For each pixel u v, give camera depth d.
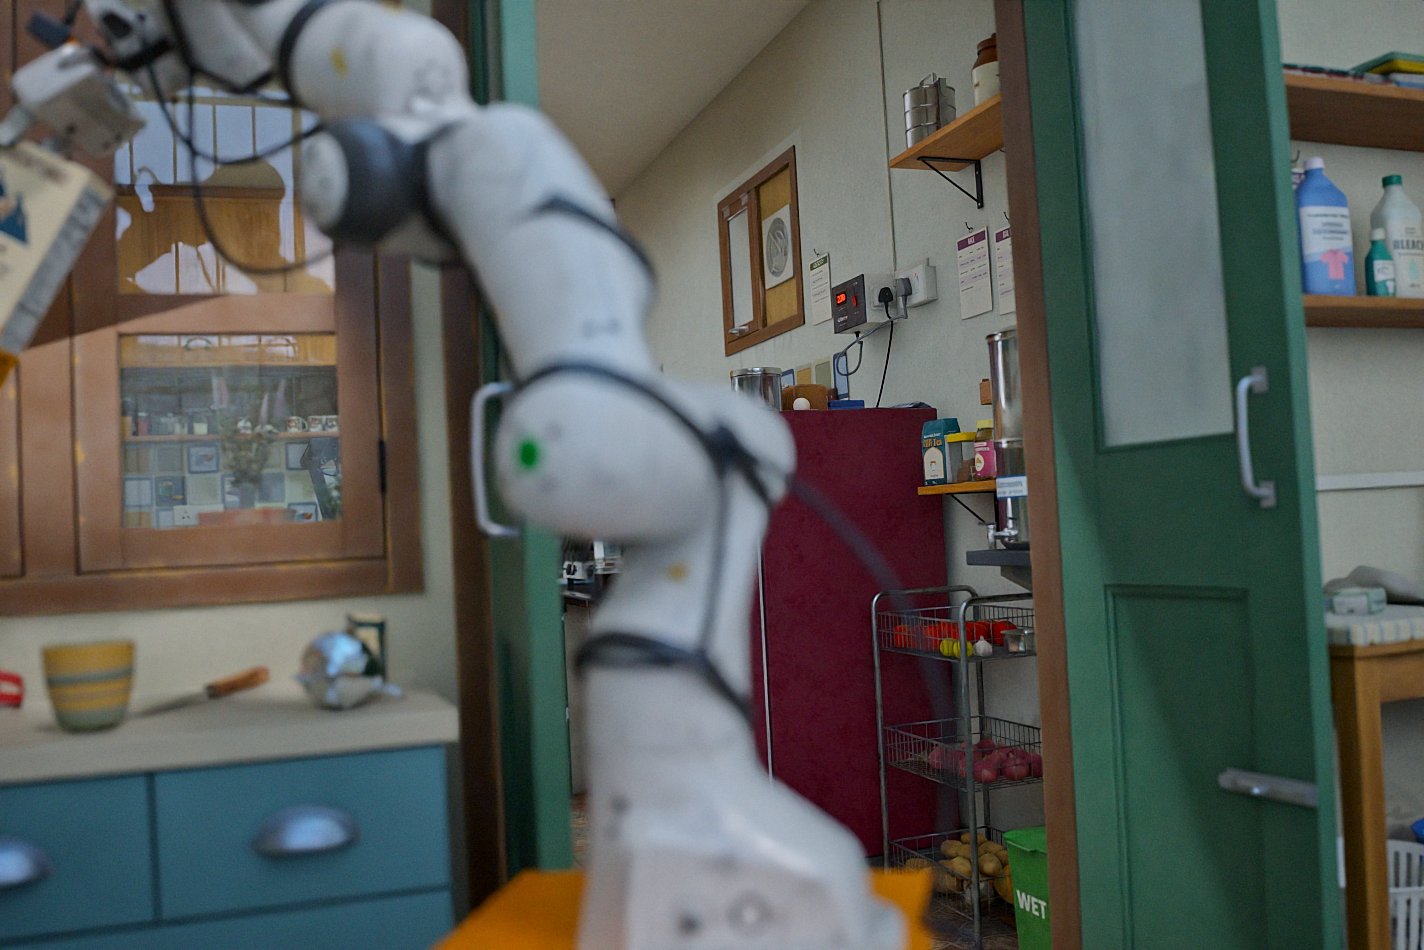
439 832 1.253
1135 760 1.863
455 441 1.689
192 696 1.403
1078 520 1.950
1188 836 1.768
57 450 1.524
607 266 0.861
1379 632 1.690
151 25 1.244
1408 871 2.222
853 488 3.196
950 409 3.310
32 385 1.518
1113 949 1.898
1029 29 2.016
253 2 1.046
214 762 1.180
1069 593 1.974
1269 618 1.615
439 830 1.254
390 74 0.980
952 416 3.301
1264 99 1.594
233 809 1.190
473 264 0.907
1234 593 1.673
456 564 1.680
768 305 4.512
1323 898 1.546
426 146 0.913
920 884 0.954
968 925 3.002
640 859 0.784
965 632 2.677
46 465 1.519
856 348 3.826
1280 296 1.584
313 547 1.620
